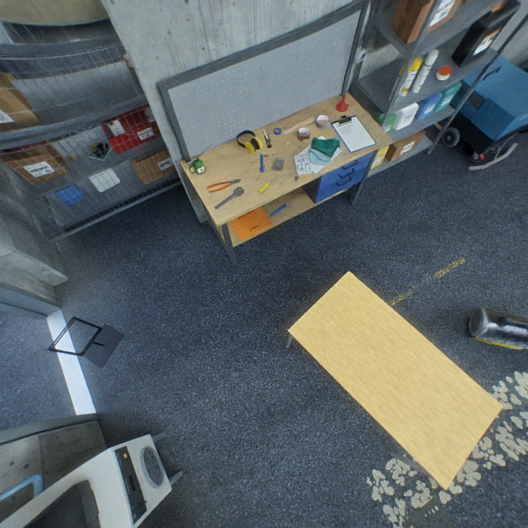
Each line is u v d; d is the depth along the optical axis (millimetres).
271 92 2087
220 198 2104
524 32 3315
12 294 2255
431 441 1713
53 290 2760
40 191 2482
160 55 1588
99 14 1861
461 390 1810
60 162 2487
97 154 2575
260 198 2105
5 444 1664
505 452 2341
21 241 2362
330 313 1978
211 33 1627
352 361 1871
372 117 2586
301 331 1936
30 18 1711
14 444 1689
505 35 3155
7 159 2310
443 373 1845
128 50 1511
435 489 2246
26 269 2435
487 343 2587
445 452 1694
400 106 2324
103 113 2226
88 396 2460
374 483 2253
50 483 1771
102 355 2576
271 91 2080
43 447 1811
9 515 1590
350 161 2247
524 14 3090
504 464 2316
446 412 1767
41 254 2540
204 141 2149
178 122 1899
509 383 2509
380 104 2331
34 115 2128
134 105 2185
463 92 3049
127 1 1403
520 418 2422
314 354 1885
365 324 1953
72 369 2535
